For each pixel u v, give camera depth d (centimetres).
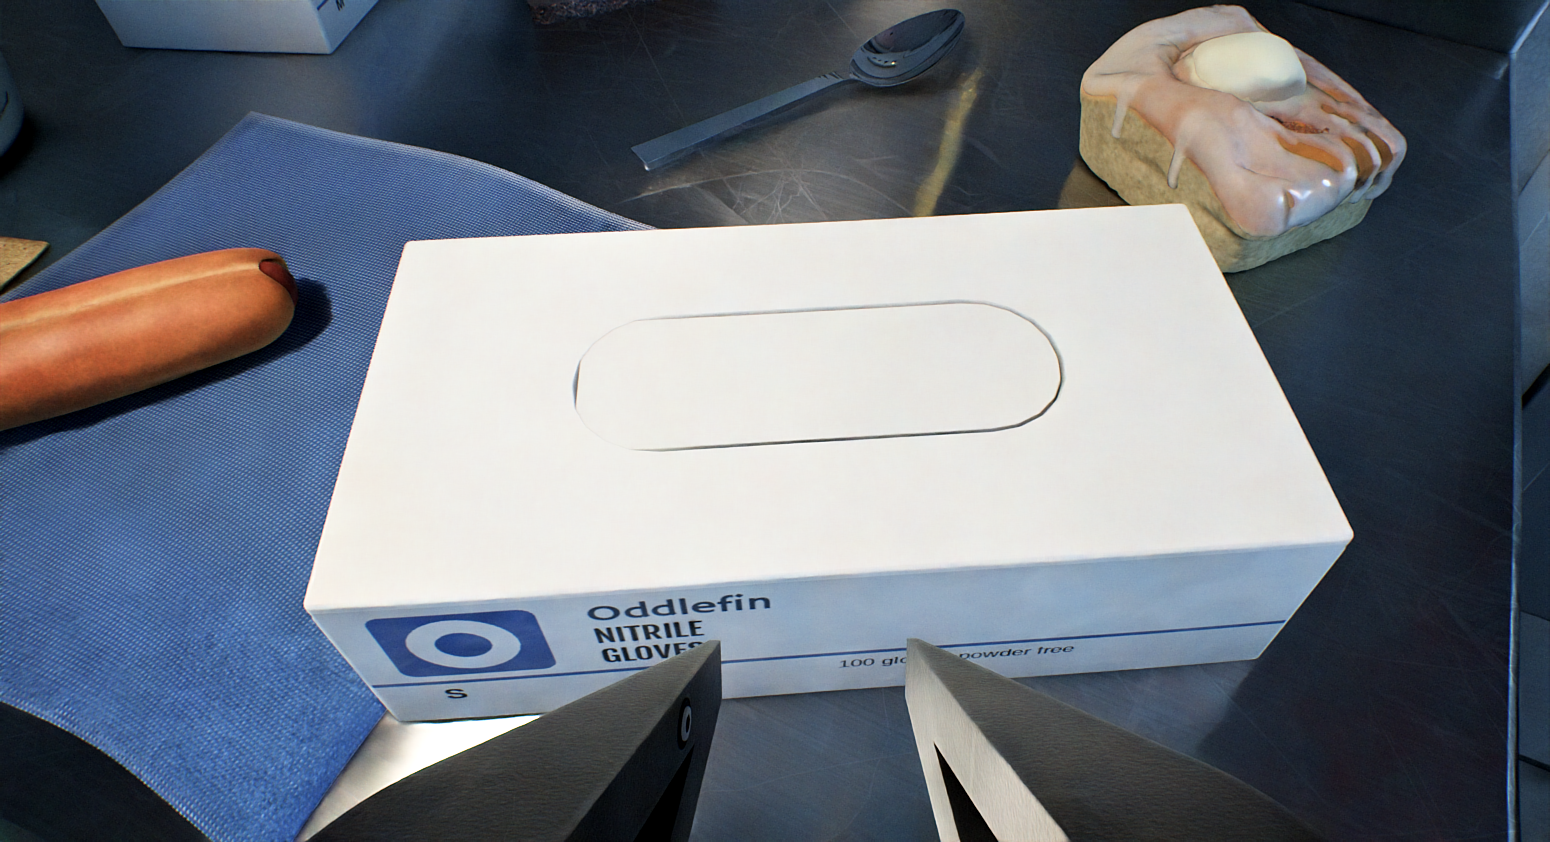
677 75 47.1
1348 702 26.4
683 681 11.9
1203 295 27.5
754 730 26.0
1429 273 37.8
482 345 26.2
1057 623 24.3
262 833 24.0
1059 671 26.6
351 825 7.5
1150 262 28.4
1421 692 26.5
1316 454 32.0
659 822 11.4
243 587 28.7
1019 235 29.2
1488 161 42.8
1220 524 22.5
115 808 24.5
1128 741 9.5
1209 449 23.9
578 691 25.2
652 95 46.0
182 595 28.5
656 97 45.8
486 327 26.6
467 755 9.2
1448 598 28.4
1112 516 22.6
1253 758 25.5
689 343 26.3
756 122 42.8
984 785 10.0
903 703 26.5
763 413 24.7
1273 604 24.5
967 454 23.8
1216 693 26.7
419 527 22.4
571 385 25.3
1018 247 28.8
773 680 25.7
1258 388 25.2
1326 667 27.1
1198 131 34.7
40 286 37.4
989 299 27.4
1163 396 25.0
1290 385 34.0
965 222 29.6
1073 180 41.6
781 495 23.0
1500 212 40.4
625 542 22.2
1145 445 24.0
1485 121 44.9
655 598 21.8
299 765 25.2
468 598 21.3
